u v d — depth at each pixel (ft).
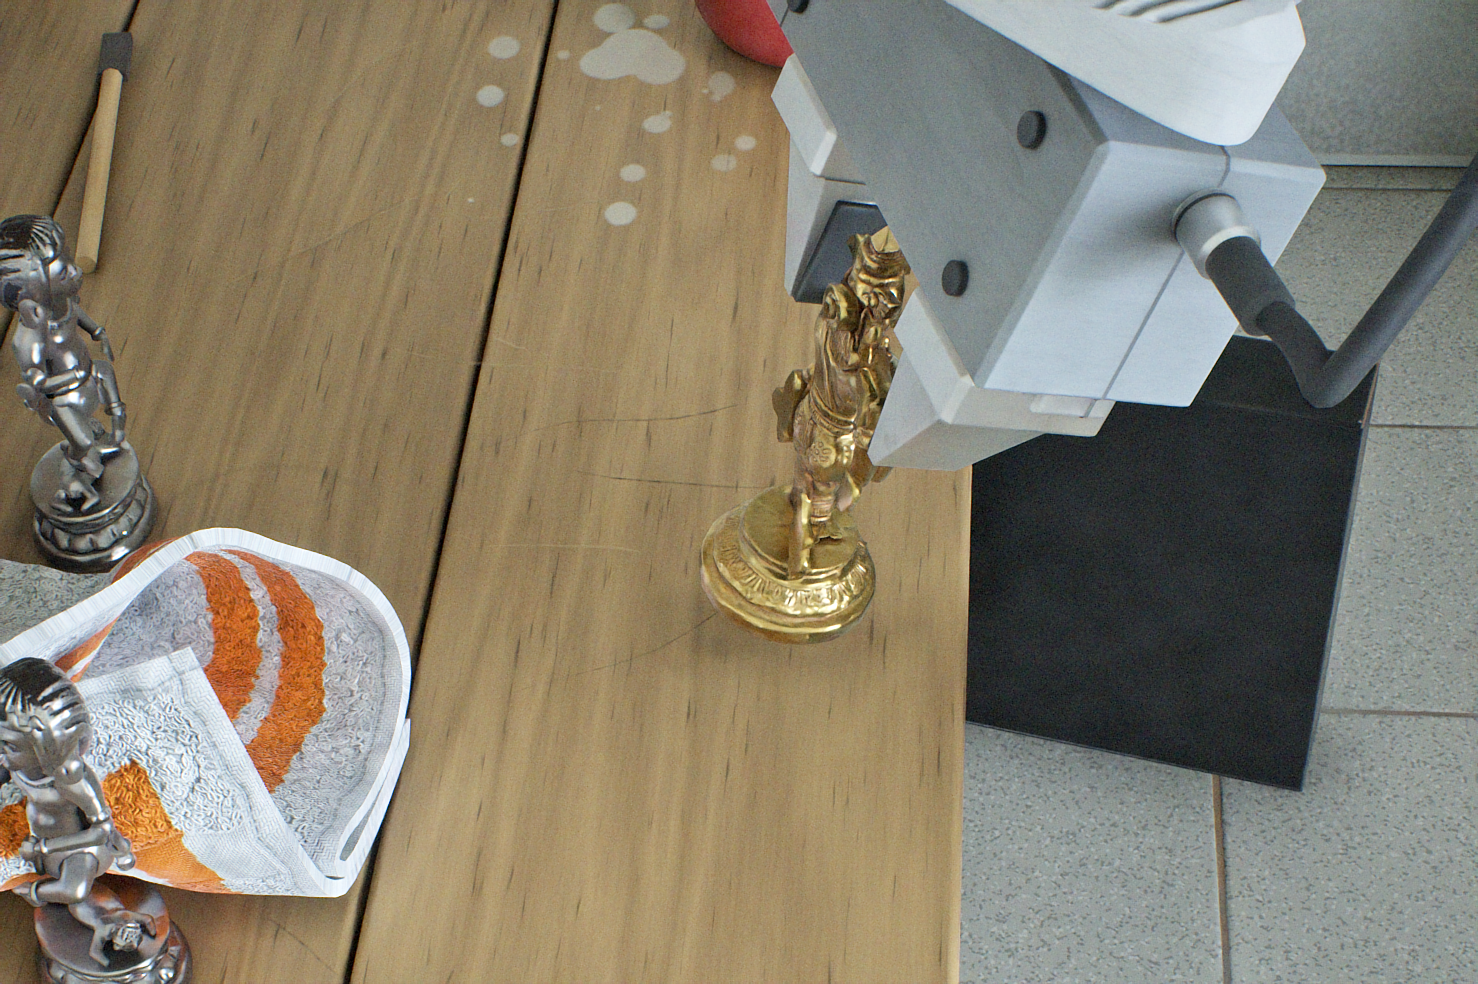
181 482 2.685
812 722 2.434
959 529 2.596
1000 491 5.824
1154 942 5.912
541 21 3.212
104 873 2.270
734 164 3.005
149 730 2.168
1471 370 7.147
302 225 2.961
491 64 3.155
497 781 2.401
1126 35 1.333
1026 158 1.490
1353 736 6.294
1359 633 6.516
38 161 3.060
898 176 1.609
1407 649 6.474
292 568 2.373
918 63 1.592
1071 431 1.634
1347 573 6.655
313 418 2.743
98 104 3.102
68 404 2.508
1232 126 1.351
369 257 2.918
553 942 2.277
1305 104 7.640
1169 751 6.218
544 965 2.261
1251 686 5.997
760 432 2.701
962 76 1.550
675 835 2.351
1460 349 7.206
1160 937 5.921
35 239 2.397
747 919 2.285
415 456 2.698
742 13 3.029
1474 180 1.377
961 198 1.548
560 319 2.834
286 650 2.447
